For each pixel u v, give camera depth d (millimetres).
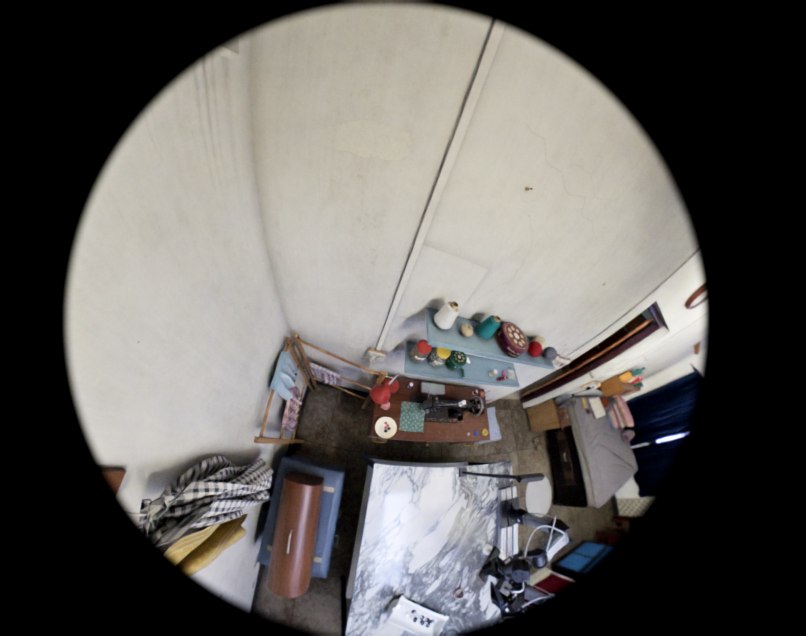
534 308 616
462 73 148
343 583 507
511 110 182
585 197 259
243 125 215
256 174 345
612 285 418
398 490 716
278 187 384
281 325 852
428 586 341
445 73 155
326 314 819
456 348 599
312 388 1585
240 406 543
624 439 1063
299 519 476
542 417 1642
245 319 535
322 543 530
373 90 200
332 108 231
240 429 535
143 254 143
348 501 1048
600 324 595
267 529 499
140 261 141
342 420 1538
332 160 334
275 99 196
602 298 480
